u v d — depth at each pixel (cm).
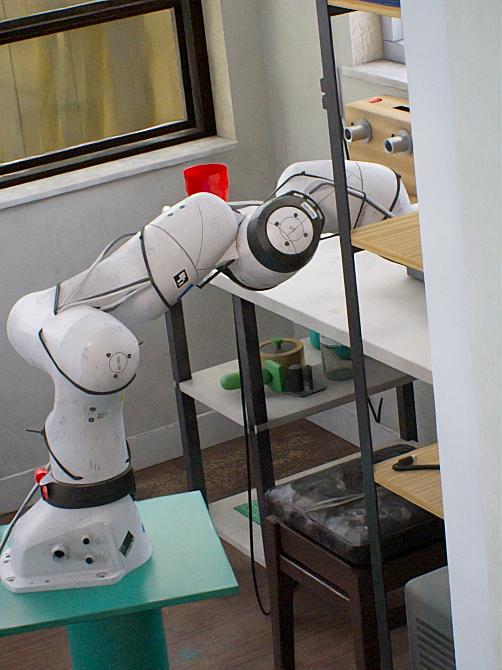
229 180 464.4
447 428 222.8
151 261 269.9
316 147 450.5
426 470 249.1
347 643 379.7
